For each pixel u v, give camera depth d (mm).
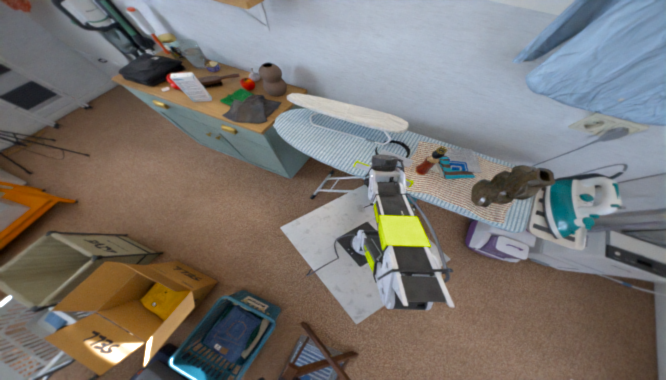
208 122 1065
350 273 638
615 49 407
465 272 1382
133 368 1123
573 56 436
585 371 1161
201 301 1272
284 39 800
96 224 1472
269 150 1097
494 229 1274
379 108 947
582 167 805
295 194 1611
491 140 860
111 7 1011
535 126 722
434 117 867
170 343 1167
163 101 1037
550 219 677
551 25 418
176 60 1018
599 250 976
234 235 1458
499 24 506
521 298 1319
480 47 567
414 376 1135
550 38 470
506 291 1335
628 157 692
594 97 496
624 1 355
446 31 563
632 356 1196
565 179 698
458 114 804
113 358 870
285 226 700
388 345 1194
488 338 1220
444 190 712
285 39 798
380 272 336
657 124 498
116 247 1221
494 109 723
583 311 1294
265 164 1464
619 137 617
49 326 1194
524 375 1147
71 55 1757
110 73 1950
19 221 1324
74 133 1830
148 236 1442
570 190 718
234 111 920
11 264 979
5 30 1444
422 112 867
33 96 1652
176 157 1741
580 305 1309
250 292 1300
